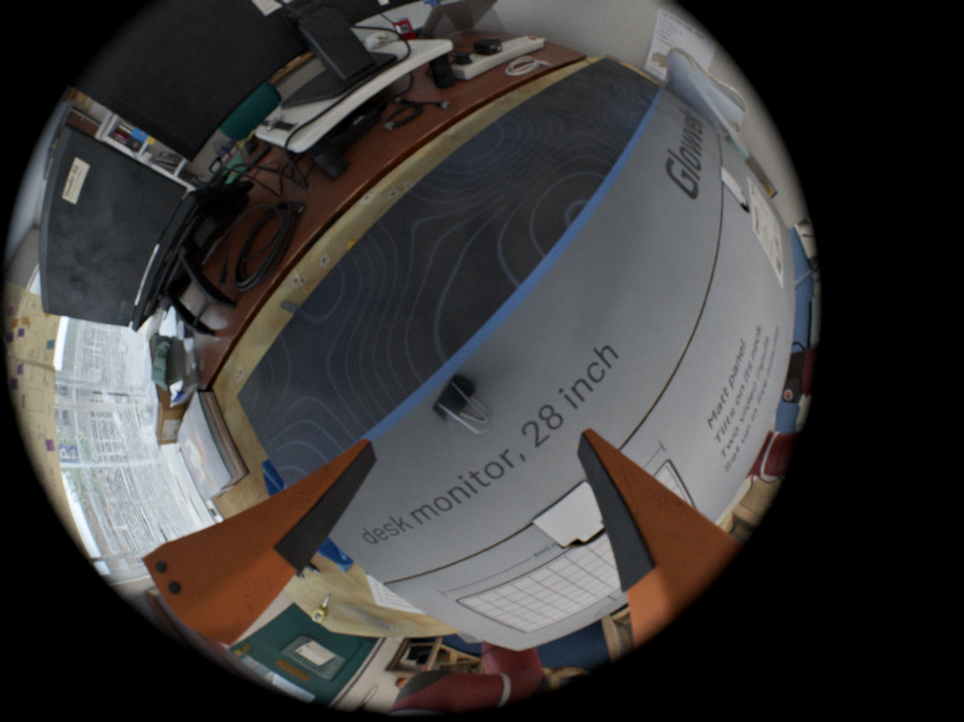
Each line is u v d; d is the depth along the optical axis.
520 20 0.354
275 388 0.169
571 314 0.115
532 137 0.142
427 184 0.161
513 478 0.106
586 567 0.062
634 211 0.107
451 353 0.133
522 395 0.116
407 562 0.107
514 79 0.309
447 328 0.136
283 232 0.355
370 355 0.148
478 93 0.325
